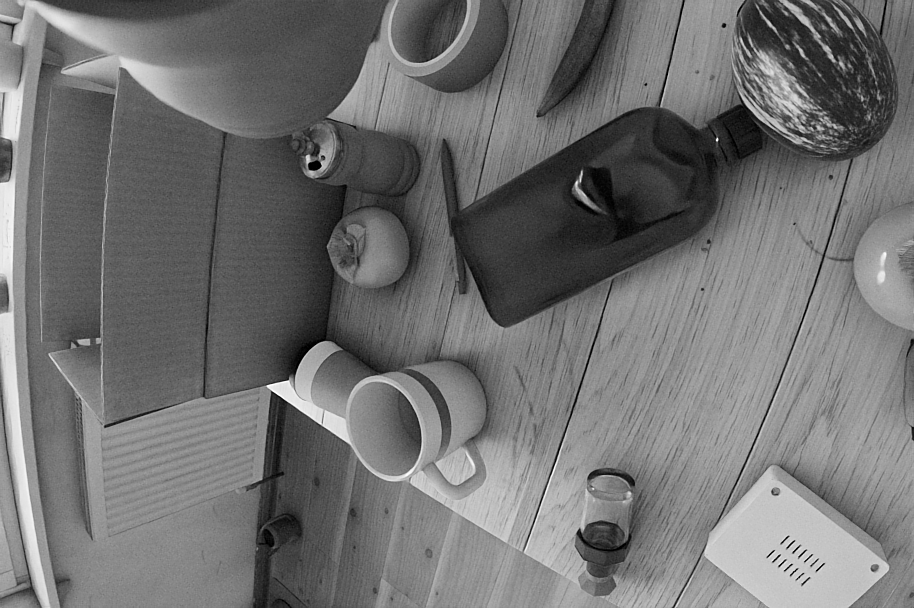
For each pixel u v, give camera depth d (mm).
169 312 366
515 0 377
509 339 407
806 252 283
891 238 216
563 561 394
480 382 426
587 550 337
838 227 271
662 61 320
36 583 1134
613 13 335
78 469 1186
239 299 422
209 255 387
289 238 451
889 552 260
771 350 299
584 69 339
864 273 233
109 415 338
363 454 384
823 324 280
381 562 1570
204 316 397
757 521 285
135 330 343
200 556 1656
